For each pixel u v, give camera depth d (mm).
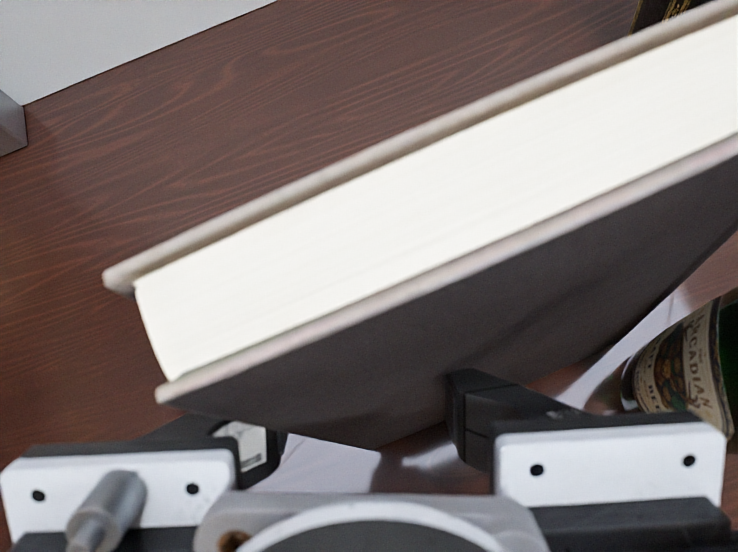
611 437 107
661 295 216
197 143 386
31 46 382
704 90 107
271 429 162
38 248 380
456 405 165
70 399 342
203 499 108
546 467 108
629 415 116
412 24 388
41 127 414
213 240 113
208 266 113
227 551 90
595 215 99
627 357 297
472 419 159
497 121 112
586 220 99
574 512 107
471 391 160
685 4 267
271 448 162
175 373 107
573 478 108
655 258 148
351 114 373
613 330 244
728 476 272
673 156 104
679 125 106
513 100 110
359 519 79
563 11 371
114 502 97
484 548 80
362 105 374
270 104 386
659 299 221
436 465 296
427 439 301
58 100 420
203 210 368
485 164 110
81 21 378
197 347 108
